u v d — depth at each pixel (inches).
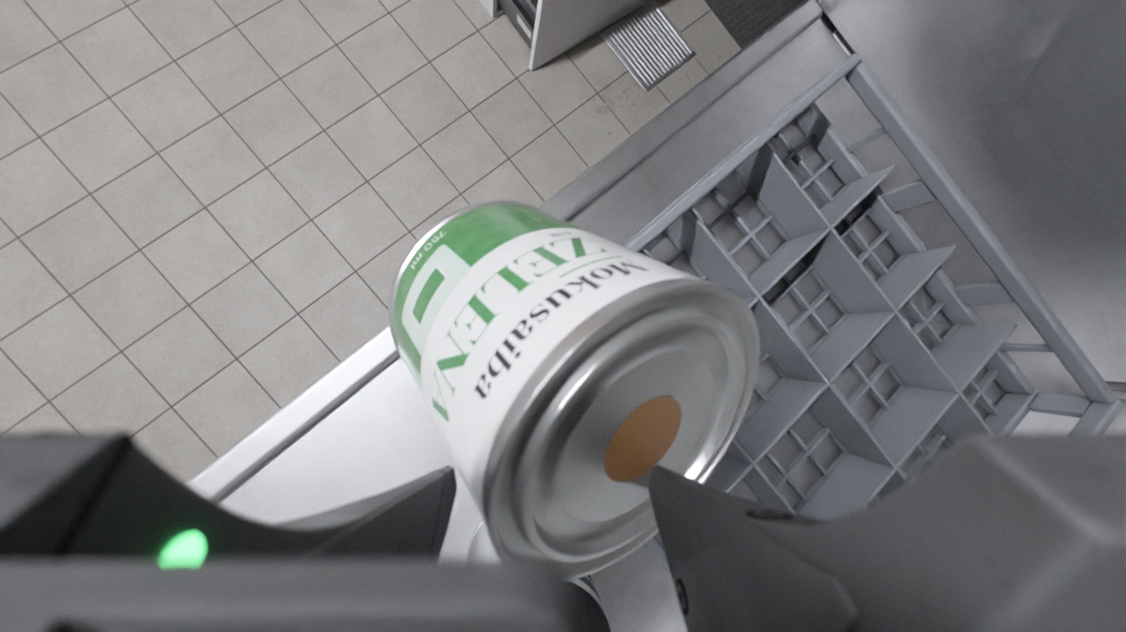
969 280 21.96
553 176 54.07
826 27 21.69
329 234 48.60
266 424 15.14
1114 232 18.38
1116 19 14.64
